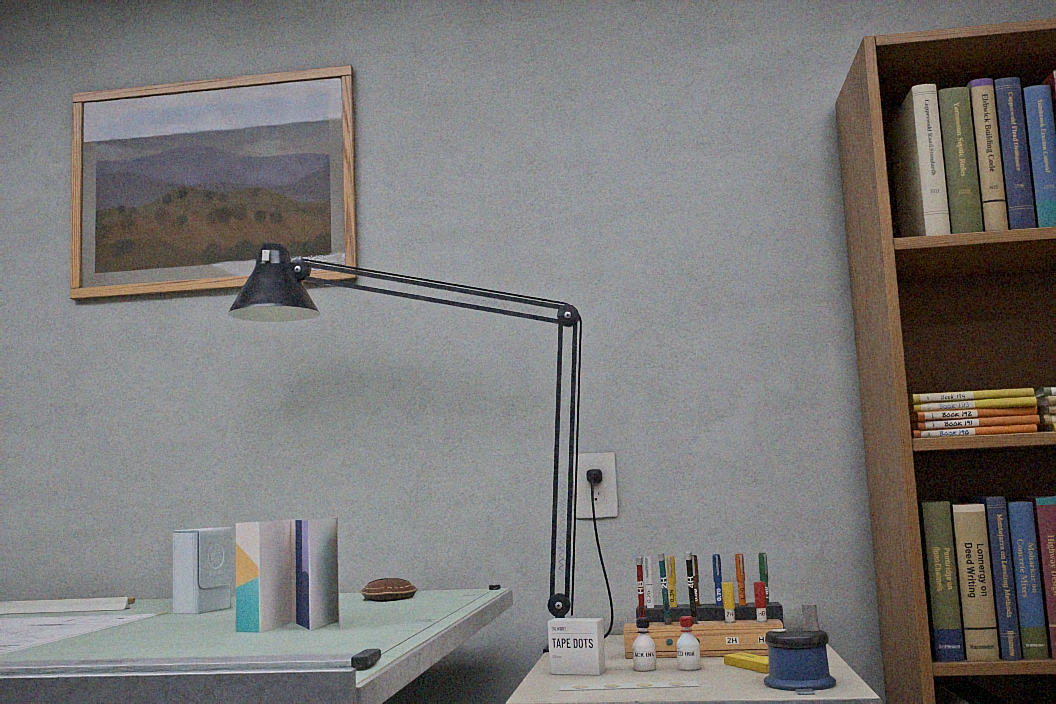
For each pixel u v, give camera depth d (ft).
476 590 6.055
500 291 6.090
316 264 6.221
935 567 5.145
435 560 6.479
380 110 6.906
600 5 6.781
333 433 6.674
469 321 6.640
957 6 6.451
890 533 5.548
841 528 6.162
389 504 6.564
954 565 5.145
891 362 5.267
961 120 5.412
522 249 6.650
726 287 6.436
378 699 3.336
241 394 6.795
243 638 4.358
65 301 7.055
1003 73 5.916
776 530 6.213
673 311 6.464
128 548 6.772
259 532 4.573
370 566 6.532
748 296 6.410
